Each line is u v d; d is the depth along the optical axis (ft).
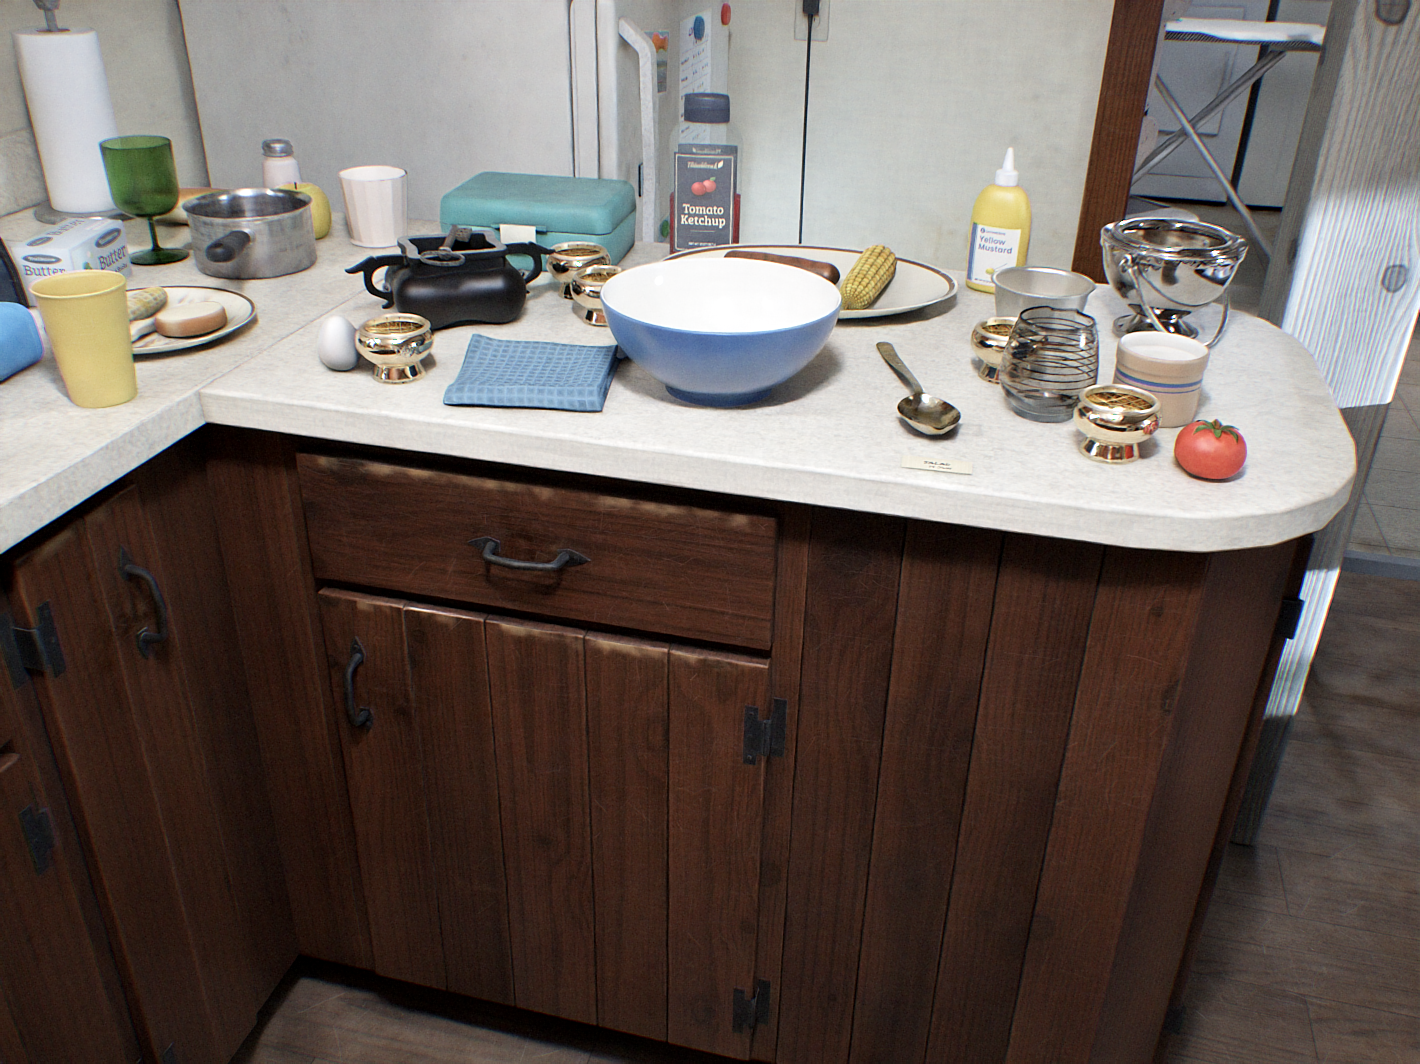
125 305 3.701
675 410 3.834
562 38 6.053
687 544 3.808
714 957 4.619
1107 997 4.335
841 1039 4.745
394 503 4.017
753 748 4.106
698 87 7.541
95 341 3.642
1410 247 5.005
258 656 4.582
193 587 4.258
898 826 4.195
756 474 3.550
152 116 6.538
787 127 8.595
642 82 6.126
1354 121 4.848
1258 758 6.258
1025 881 4.167
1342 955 5.888
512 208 4.936
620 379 4.049
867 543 3.724
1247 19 17.369
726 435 3.677
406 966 5.100
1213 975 5.764
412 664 4.322
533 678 4.214
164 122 6.634
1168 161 18.466
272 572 4.374
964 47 8.077
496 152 6.407
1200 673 3.714
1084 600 3.630
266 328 4.400
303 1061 5.253
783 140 8.643
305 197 5.089
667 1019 4.860
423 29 6.205
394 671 4.359
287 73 6.495
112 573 3.756
